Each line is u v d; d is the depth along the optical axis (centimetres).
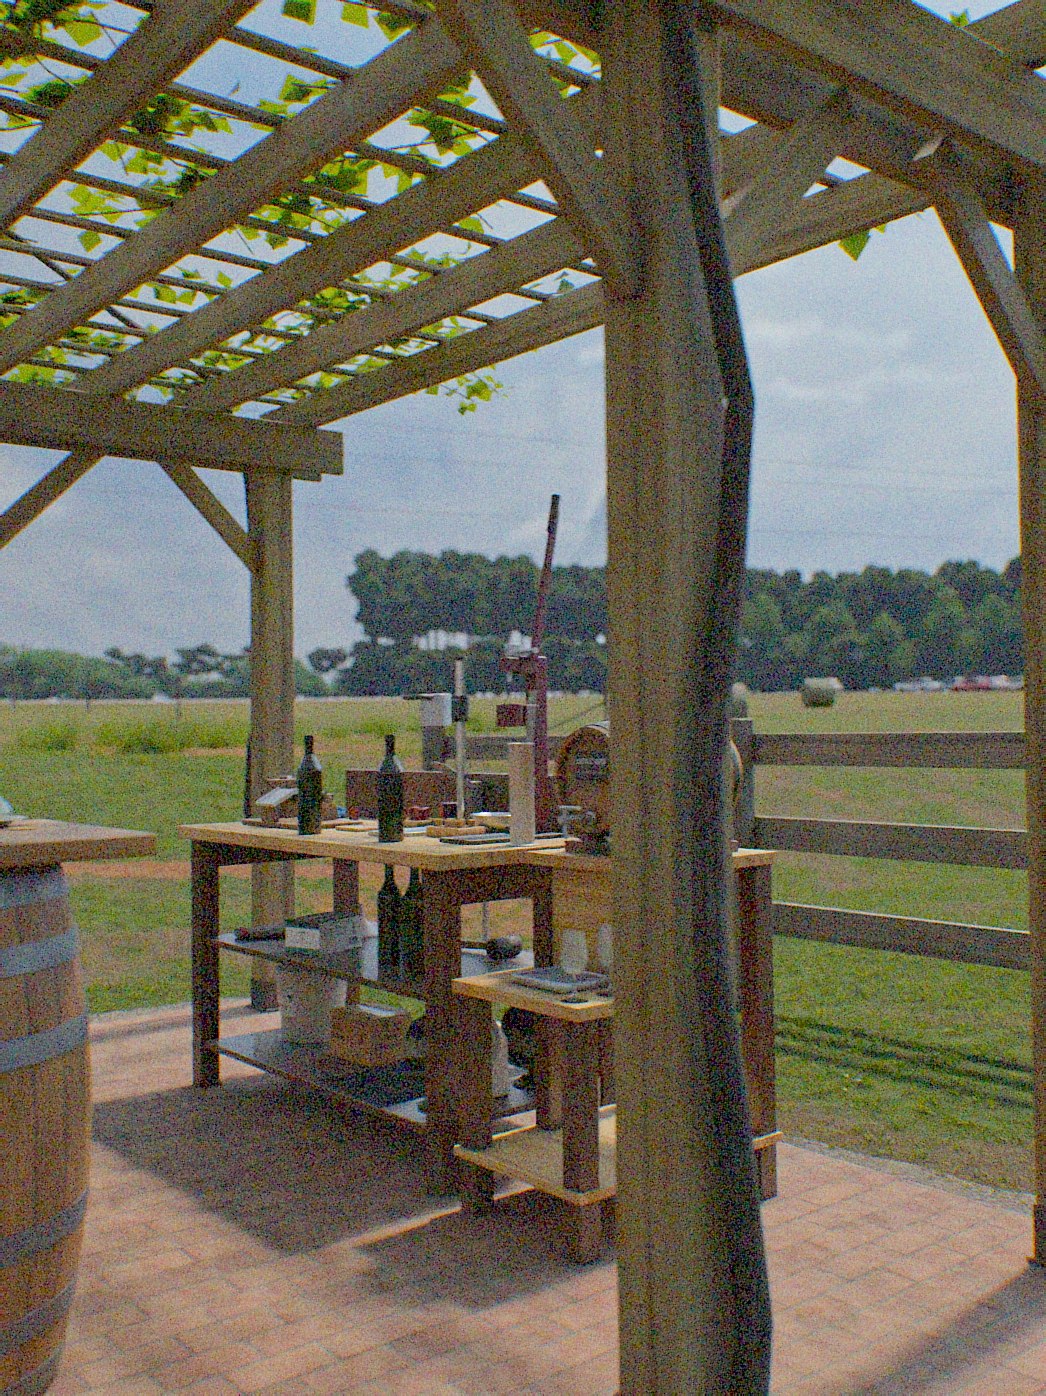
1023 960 468.6
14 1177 219.8
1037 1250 285.7
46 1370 231.9
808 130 233.8
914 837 503.7
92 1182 344.7
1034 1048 287.1
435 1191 332.5
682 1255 198.1
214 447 539.9
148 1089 434.1
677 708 201.2
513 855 342.9
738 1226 199.4
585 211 199.0
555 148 195.5
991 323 277.2
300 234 387.1
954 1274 280.4
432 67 267.3
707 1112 202.5
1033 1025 287.4
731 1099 197.5
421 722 399.0
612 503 210.5
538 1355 246.5
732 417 203.5
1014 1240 298.4
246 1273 285.5
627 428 208.0
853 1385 233.8
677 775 200.8
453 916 335.1
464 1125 320.1
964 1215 313.9
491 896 345.5
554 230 375.6
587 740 325.4
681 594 202.6
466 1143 319.4
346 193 370.6
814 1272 282.3
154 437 523.5
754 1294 199.2
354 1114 402.9
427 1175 335.3
